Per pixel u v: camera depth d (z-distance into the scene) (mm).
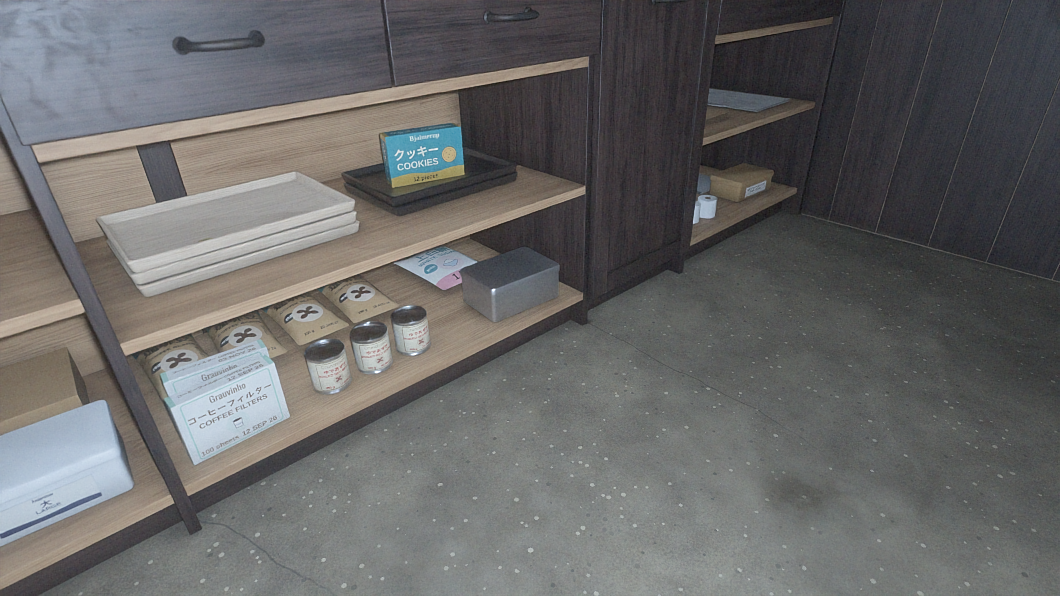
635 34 1238
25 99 634
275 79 793
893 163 1846
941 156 1743
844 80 1870
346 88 862
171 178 1193
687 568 899
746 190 1979
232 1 728
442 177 1306
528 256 1446
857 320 1498
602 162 1302
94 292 761
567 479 1062
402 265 1575
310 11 792
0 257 874
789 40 1936
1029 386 1251
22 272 826
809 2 1646
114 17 659
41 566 838
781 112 1815
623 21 1201
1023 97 1558
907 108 1766
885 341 1413
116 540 941
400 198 1173
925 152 1771
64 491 875
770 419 1185
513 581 888
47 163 1054
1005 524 951
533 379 1323
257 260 1010
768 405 1222
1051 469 1049
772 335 1450
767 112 1820
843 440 1127
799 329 1470
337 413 1091
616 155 1338
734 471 1067
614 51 1203
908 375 1296
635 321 1526
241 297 910
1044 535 931
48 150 679
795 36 1918
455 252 1595
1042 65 1508
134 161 1141
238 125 803
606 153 1300
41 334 1141
